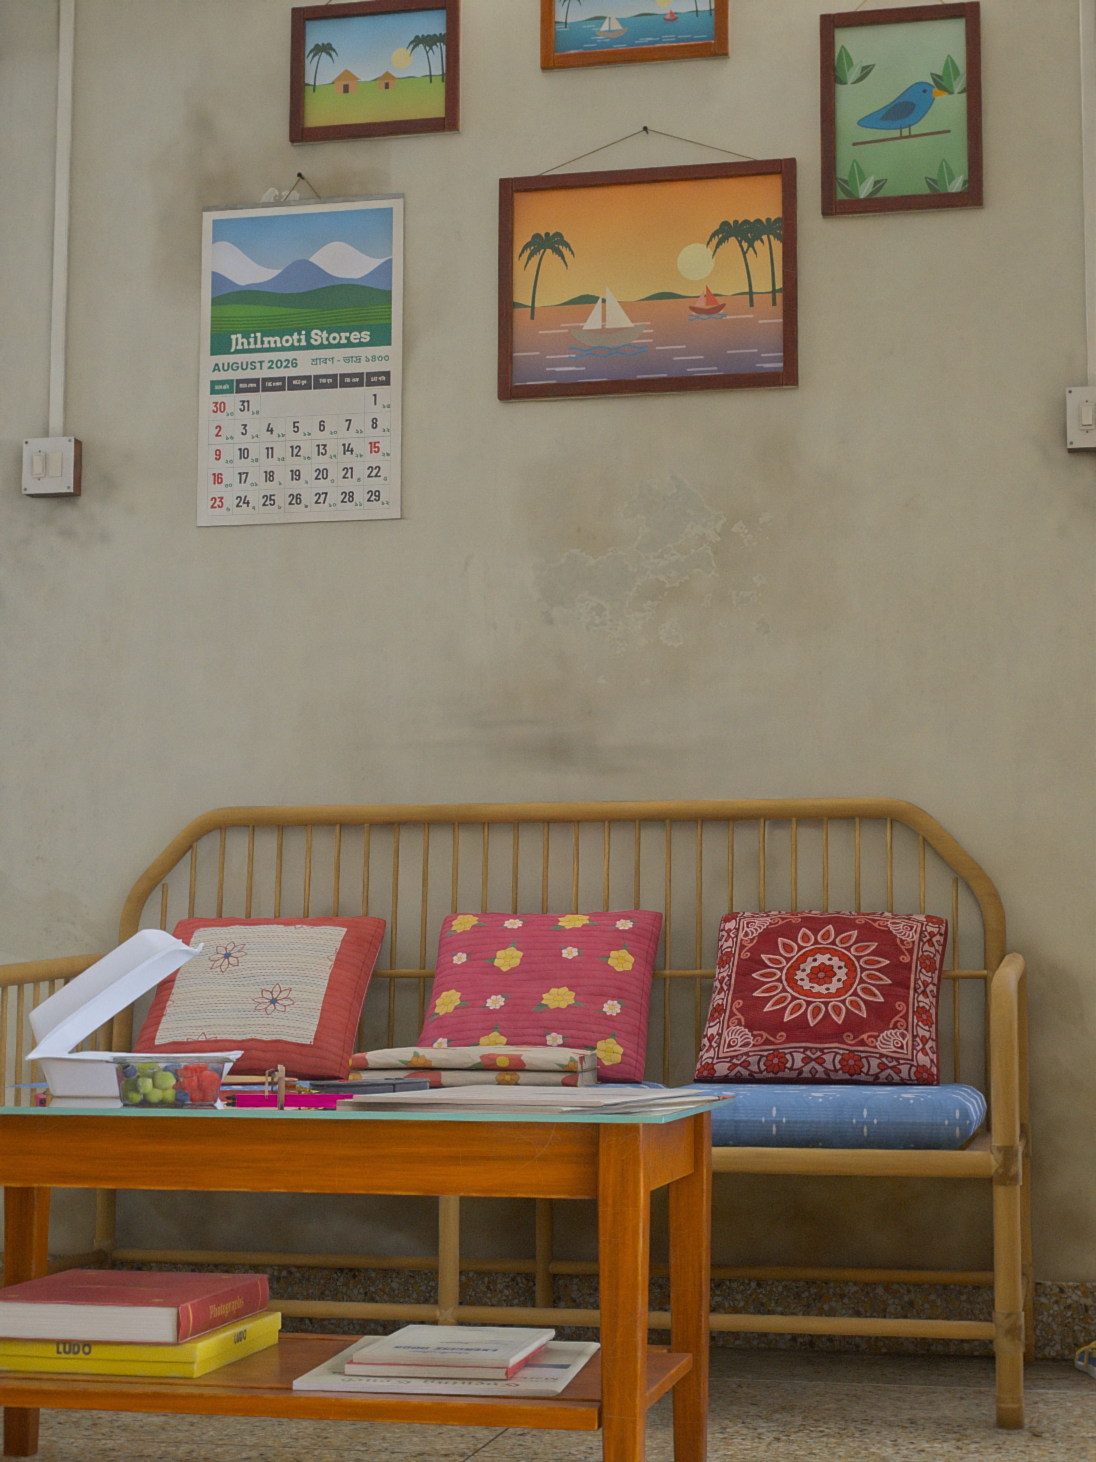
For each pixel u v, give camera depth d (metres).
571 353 4.057
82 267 4.279
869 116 3.991
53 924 4.157
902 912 3.852
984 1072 3.798
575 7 4.122
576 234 4.077
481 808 3.964
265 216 4.210
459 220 4.137
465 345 4.111
